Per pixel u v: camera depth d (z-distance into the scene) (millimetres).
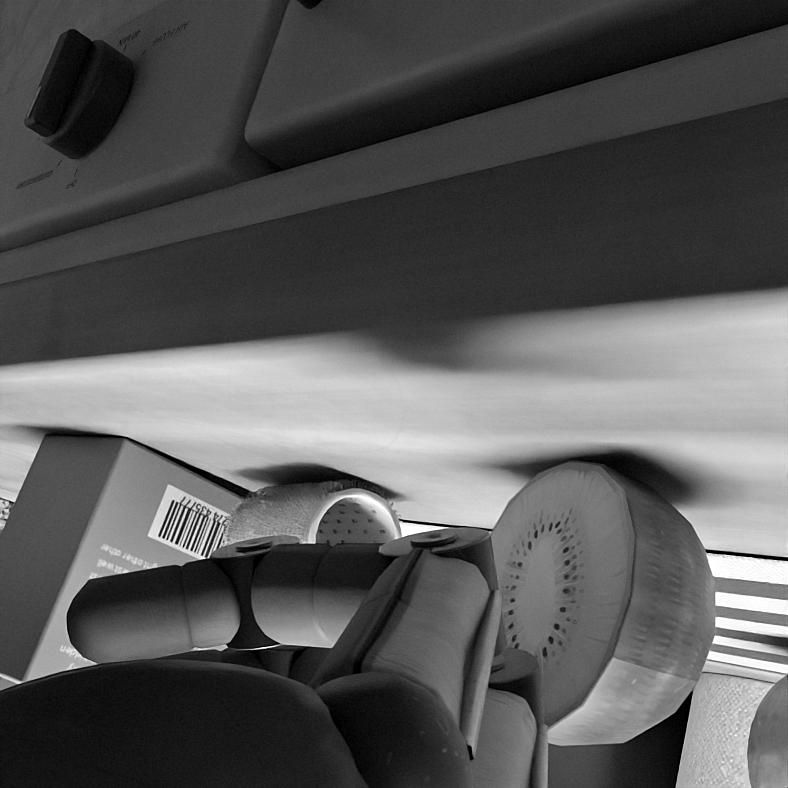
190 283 239
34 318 297
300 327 201
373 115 262
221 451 317
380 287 188
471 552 135
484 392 191
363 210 201
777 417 163
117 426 324
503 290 165
